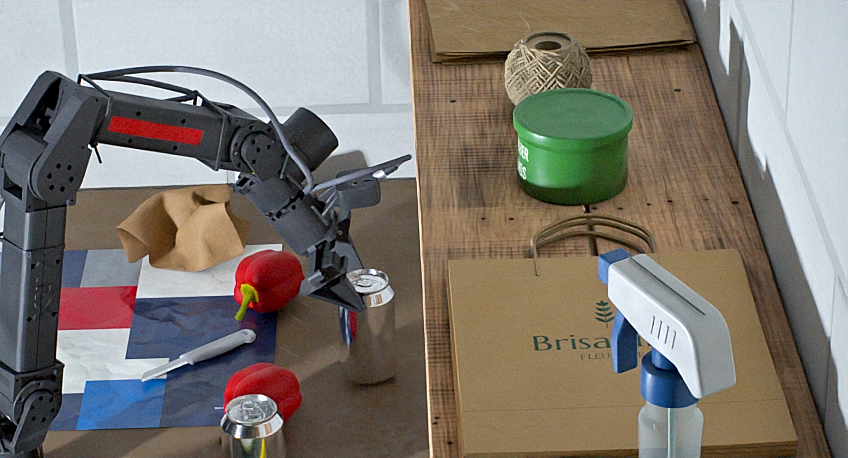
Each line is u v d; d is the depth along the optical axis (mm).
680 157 1865
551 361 1566
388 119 3077
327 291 2572
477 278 1666
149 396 2643
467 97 1976
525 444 1476
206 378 2673
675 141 1891
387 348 2631
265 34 3013
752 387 1530
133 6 2989
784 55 1633
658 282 1189
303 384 2659
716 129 1909
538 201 1805
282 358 2710
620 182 1807
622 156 1799
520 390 1534
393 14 3003
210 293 2847
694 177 1834
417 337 2744
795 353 1597
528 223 1774
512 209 1795
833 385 1483
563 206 1797
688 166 1851
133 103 2360
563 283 1659
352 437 2559
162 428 2586
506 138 1904
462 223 1777
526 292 1649
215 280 2875
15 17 2994
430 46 2067
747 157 1819
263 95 3056
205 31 3009
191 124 2413
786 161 1641
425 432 2564
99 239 2980
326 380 2665
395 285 2854
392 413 2600
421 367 2684
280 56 3029
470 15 2102
